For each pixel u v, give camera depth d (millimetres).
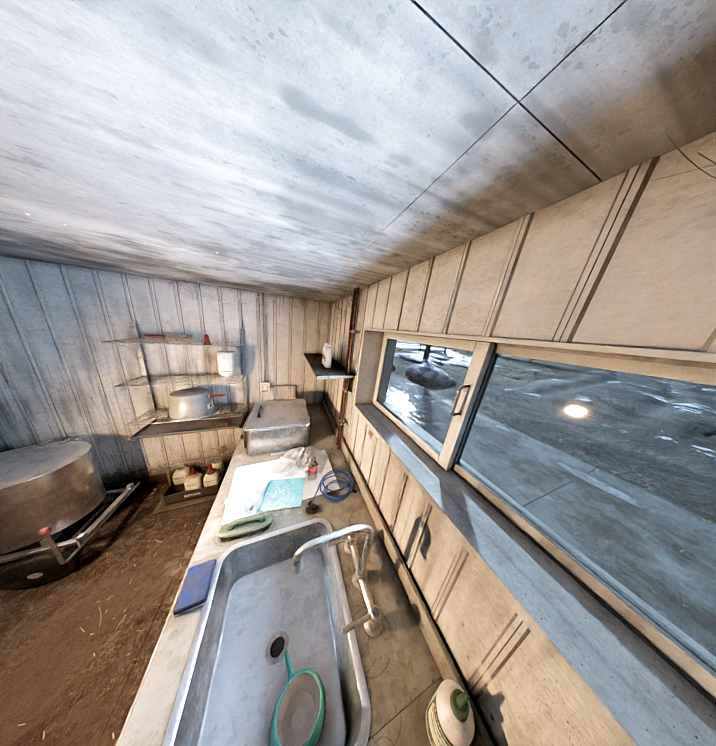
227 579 672
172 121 218
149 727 379
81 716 706
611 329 241
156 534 1302
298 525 781
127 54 164
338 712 488
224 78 174
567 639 288
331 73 164
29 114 224
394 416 925
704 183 188
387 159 242
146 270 1042
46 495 999
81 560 1136
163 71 173
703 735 224
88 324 1206
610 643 288
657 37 131
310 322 1711
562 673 280
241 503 795
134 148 258
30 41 161
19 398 1199
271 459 1143
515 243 339
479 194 287
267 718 473
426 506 545
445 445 625
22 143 266
